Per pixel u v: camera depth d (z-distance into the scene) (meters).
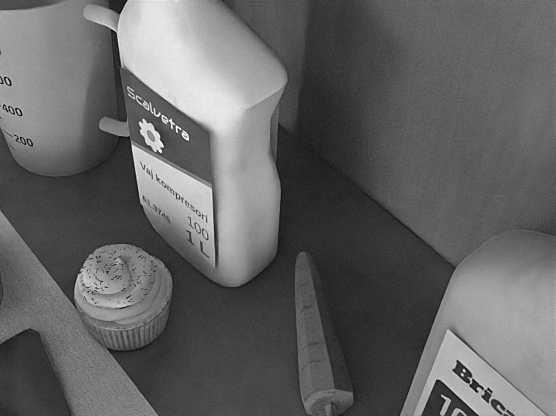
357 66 0.495
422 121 0.469
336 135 0.554
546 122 0.391
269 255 0.484
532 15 0.367
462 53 0.415
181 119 0.392
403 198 0.525
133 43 0.391
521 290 0.271
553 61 0.370
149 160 0.452
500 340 0.279
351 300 0.488
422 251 0.521
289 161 0.578
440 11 0.413
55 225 0.520
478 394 0.307
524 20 0.372
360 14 0.468
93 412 0.422
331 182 0.565
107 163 0.566
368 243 0.524
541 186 0.416
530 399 0.281
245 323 0.471
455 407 0.326
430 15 0.421
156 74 0.387
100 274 0.424
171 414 0.425
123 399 0.429
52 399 0.419
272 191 0.443
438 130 0.461
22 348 0.435
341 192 0.558
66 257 0.500
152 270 0.437
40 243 0.508
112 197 0.541
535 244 0.287
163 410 0.427
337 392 0.408
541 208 0.424
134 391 0.433
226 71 0.366
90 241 0.511
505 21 0.381
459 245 0.500
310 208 0.544
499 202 0.449
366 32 0.471
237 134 0.389
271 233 0.468
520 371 0.277
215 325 0.469
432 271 0.509
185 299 0.482
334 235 0.527
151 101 0.407
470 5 0.394
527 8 0.367
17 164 0.560
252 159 0.422
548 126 0.392
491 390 0.298
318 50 0.521
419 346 0.466
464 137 0.446
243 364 0.450
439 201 0.494
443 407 0.335
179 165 0.424
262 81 0.373
